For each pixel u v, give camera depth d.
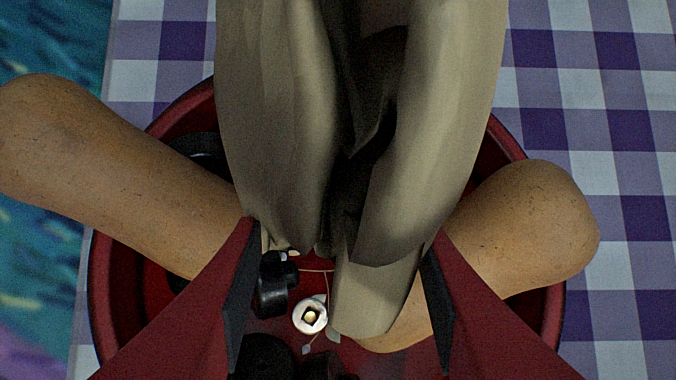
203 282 0.096
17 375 0.285
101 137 0.217
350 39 0.064
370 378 0.279
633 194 0.332
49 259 0.303
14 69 0.335
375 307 0.099
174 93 0.335
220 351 0.087
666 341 0.307
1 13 0.346
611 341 0.306
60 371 0.287
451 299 0.092
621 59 0.358
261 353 0.260
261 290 0.250
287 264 0.269
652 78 0.356
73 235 0.308
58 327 0.293
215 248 0.221
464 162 0.053
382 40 0.057
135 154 0.221
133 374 0.072
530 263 0.216
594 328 0.307
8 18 0.345
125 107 0.331
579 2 0.369
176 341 0.079
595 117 0.345
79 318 0.295
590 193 0.330
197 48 0.345
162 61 0.341
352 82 0.069
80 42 0.342
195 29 0.348
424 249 0.100
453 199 0.063
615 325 0.308
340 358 0.272
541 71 0.353
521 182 0.220
